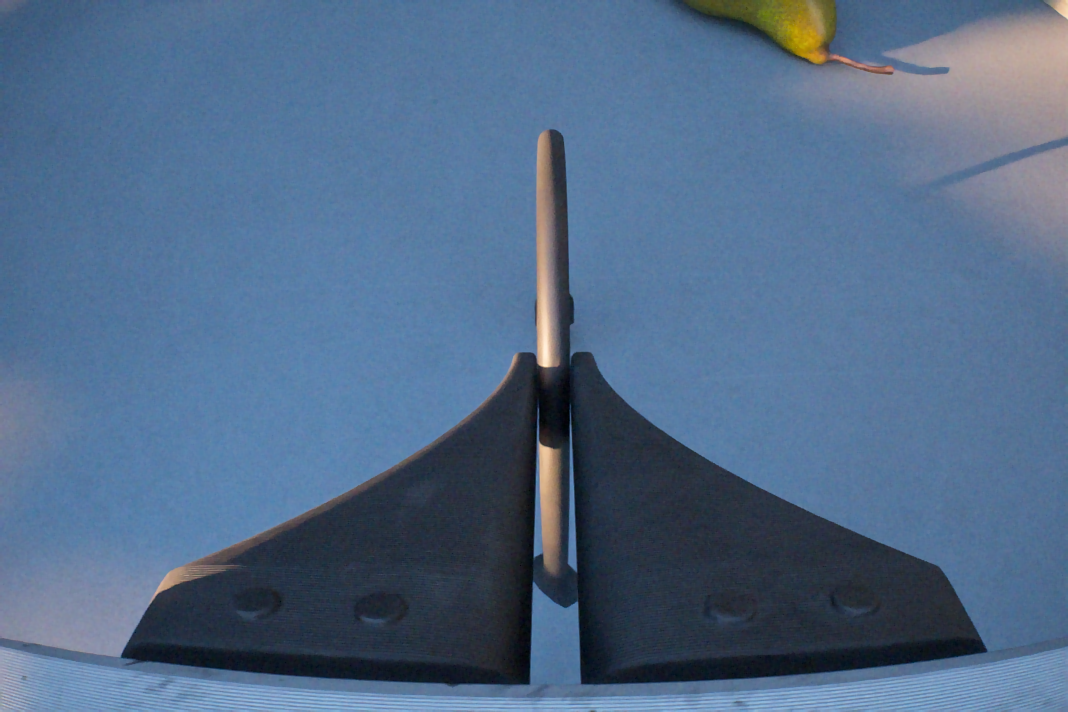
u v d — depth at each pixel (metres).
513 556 0.082
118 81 0.361
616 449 0.101
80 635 0.247
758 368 0.285
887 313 0.293
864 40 0.358
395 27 0.366
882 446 0.270
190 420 0.282
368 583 0.074
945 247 0.305
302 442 0.277
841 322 0.292
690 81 0.345
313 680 0.057
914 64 0.351
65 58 0.373
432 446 0.103
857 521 0.259
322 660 0.065
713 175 0.322
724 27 0.361
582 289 0.300
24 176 0.337
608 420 0.110
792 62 0.351
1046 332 0.287
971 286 0.297
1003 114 0.338
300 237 0.314
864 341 0.288
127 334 0.298
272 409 0.283
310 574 0.075
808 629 0.066
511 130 0.335
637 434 0.105
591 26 0.362
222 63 0.361
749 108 0.338
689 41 0.357
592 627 0.073
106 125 0.348
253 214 0.320
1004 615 0.241
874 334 0.289
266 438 0.278
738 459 0.270
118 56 0.370
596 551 0.082
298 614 0.069
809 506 0.262
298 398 0.285
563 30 0.362
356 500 0.089
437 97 0.345
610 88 0.344
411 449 0.275
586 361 0.133
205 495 0.269
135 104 0.353
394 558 0.078
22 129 0.352
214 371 0.290
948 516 0.258
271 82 0.353
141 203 0.326
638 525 0.083
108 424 0.282
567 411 0.134
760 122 0.334
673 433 0.275
